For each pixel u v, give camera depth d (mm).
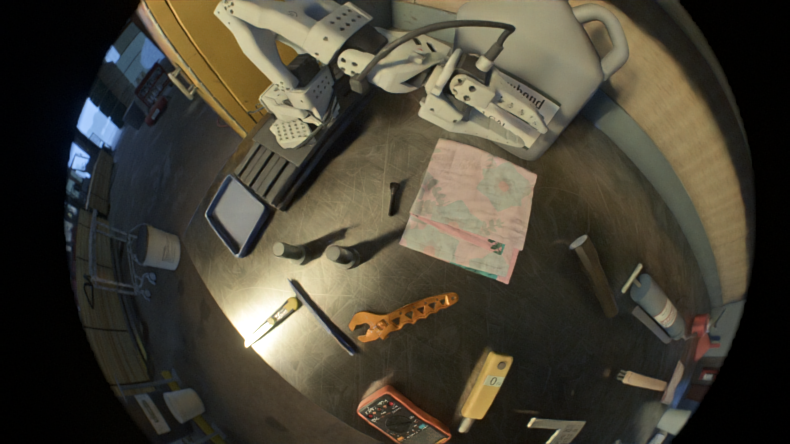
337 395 240
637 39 136
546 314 267
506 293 279
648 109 232
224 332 1006
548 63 162
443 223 301
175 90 1988
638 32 121
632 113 279
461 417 227
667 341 201
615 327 247
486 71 139
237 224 309
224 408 801
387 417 209
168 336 928
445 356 258
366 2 328
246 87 423
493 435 211
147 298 950
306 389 241
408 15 398
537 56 163
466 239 296
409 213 303
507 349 257
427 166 331
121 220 1279
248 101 459
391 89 157
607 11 78
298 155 290
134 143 1788
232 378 907
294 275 290
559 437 186
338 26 116
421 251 294
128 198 1377
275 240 305
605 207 309
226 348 973
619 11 118
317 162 334
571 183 322
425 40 148
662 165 261
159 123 1740
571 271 282
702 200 191
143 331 821
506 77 213
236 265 293
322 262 295
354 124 356
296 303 273
